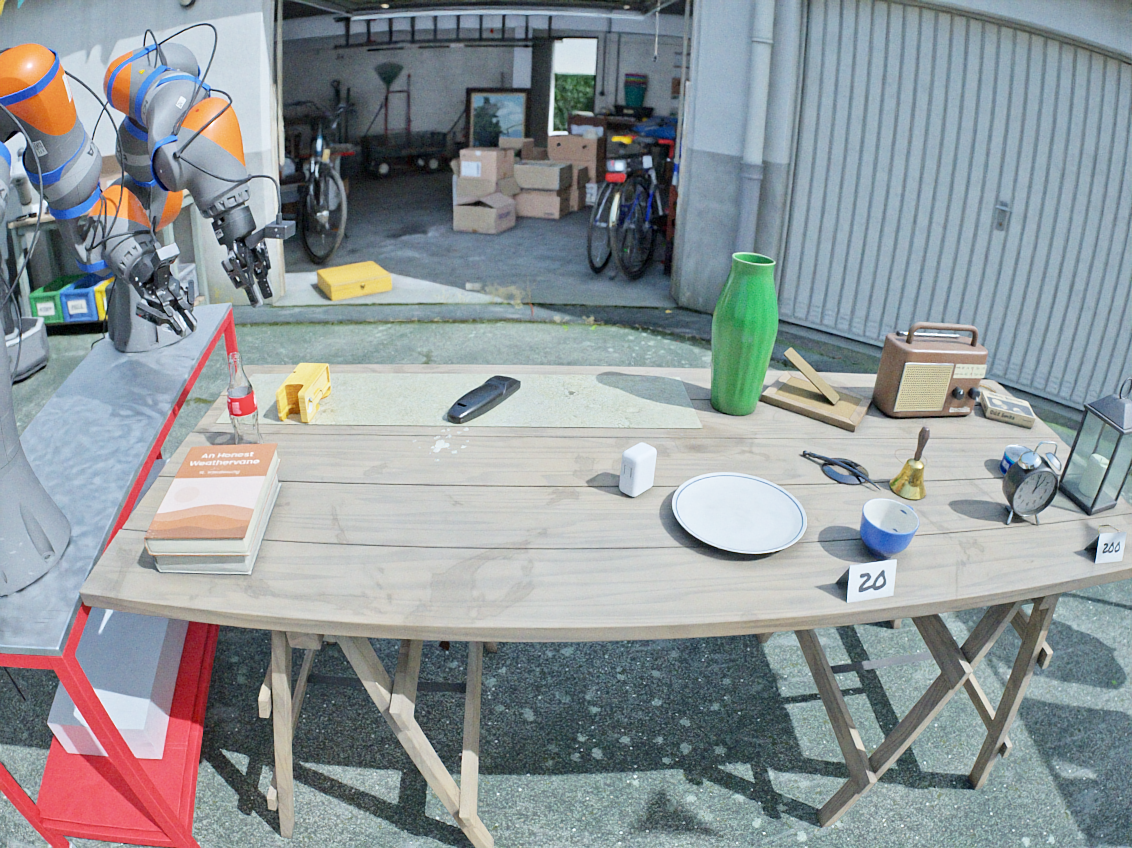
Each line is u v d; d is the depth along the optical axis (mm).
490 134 7284
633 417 1255
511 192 5990
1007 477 976
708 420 1261
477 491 1028
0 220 710
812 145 3495
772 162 3510
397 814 1245
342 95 9764
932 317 3498
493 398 1253
